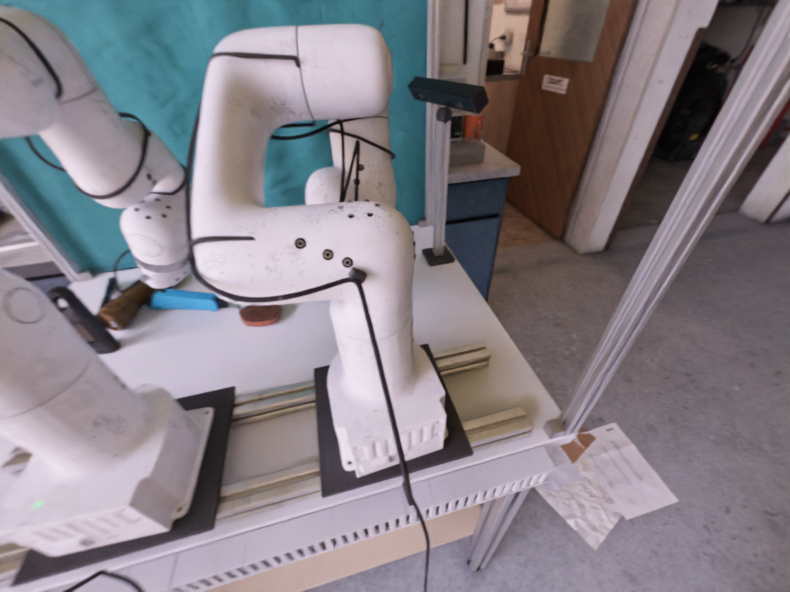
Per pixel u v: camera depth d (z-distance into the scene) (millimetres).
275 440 443
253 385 511
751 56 183
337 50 299
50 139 358
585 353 1605
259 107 305
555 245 2349
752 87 189
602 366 340
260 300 225
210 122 266
